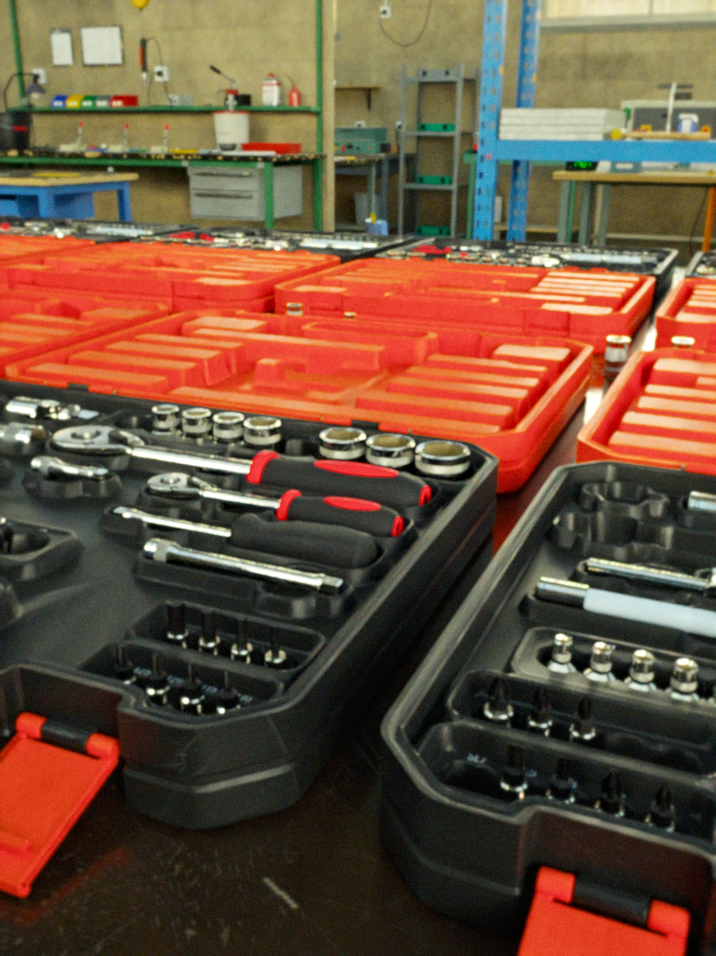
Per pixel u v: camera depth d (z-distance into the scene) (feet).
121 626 1.302
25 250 4.990
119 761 1.110
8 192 12.119
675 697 1.108
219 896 0.980
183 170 20.427
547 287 3.948
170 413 2.085
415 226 28.035
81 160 18.677
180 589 1.407
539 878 0.891
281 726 1.051
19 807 1.036
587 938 0.854
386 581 1.350
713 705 1.092
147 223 6.486
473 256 4.717
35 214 12.652
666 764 1.067
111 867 1.017
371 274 4.319
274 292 4.139
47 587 1.411
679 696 1.124
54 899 0.974
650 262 4.792
